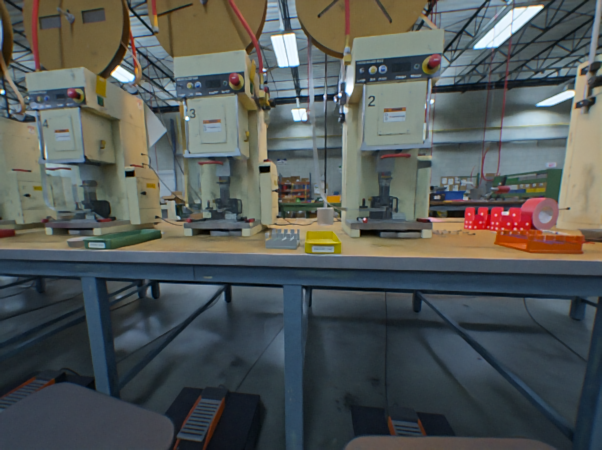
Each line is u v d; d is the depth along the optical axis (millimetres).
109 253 670
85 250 680
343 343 1343
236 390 1009
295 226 1254
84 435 401
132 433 403
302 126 10682
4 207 1250
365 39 772
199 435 671
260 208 1054
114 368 815
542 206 950
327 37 956
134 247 716
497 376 1080
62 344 1366
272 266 647
